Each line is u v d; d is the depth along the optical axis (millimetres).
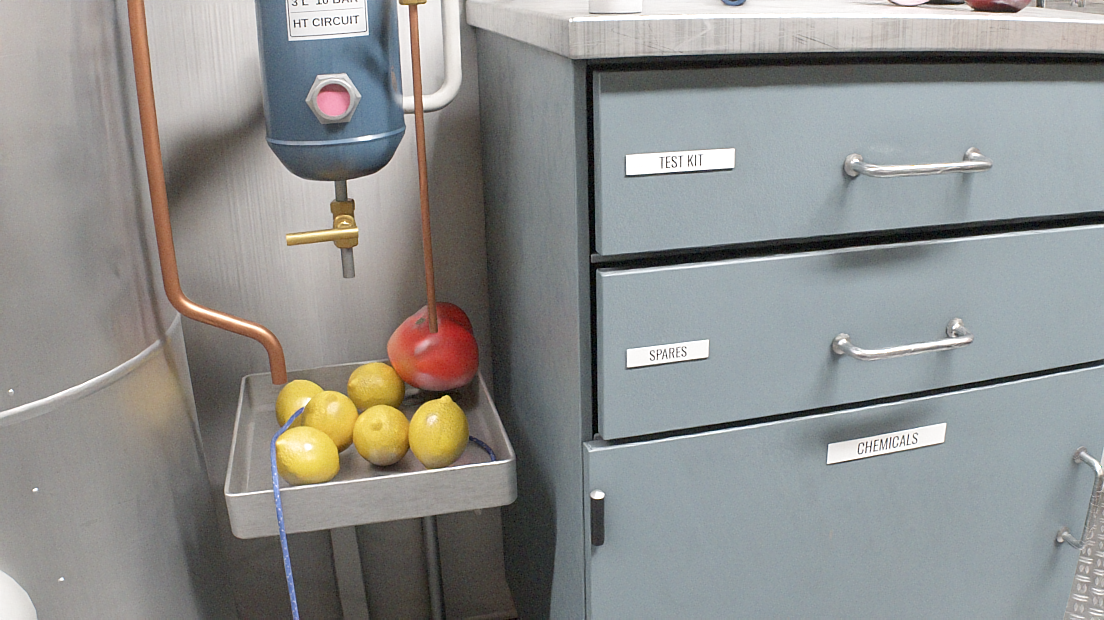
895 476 883
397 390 1058
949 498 912
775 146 744
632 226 736
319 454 901
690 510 834
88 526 774
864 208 782
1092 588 1418
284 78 822
